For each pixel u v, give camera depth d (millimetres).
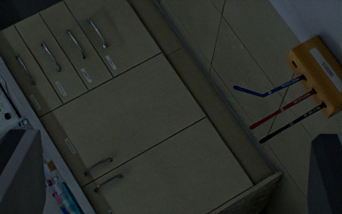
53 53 3962
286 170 3732
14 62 3931
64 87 3891
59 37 4000
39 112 3831
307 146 3384
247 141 3898
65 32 4013
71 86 3895
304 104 3210
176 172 3745
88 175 3717
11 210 171
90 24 4039
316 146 190
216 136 3830
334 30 1124
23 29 4007
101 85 3906
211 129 3843
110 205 3664
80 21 4043
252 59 3450
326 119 3102
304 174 3560
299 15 1192
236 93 3813
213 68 3926
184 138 3817
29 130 197
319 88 1137
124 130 3817
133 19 4064
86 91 3889
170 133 3823
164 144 3799
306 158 3455
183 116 3862
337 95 1134
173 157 3775
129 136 3806
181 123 3847
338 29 1113
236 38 3493
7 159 181
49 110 3838
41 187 201
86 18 4052
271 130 3650
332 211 162
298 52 1155
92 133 3802
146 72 3947
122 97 3886
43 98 3861
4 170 176
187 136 3822
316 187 184
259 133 3802
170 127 3836
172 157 3774
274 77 3339
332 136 192
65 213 3730
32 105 3844
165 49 4079
